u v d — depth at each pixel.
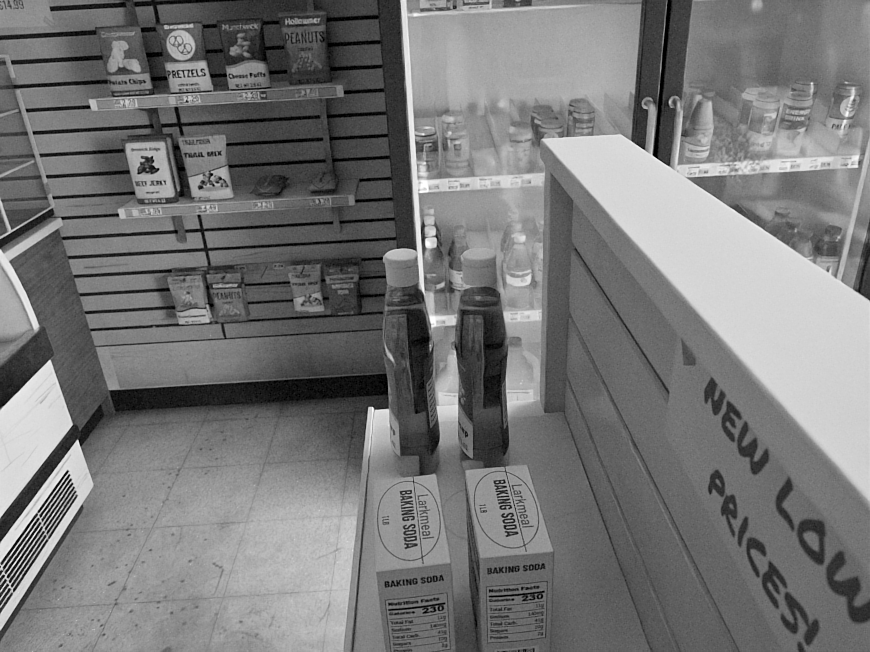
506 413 0.649
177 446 2.589
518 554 0.422
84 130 2.343
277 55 2.257
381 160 2.423
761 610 0.314
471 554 0.474
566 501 0.636
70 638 1.820
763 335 0.279
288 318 2.686
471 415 0.635
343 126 2.366
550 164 0.617
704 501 0.374
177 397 2.821
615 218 0.427
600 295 0.579
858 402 0.233
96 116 2.324
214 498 2.306
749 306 0.304
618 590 0.540
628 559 0.538
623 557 0.553
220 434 2.647
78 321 2.576
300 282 2.563
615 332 0.536
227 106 2.323
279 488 2.336
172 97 2.060
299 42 2.108
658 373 0.440
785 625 0.292
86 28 2.203
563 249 0.683
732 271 0.341
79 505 2.140
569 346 0.718
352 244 2.558
